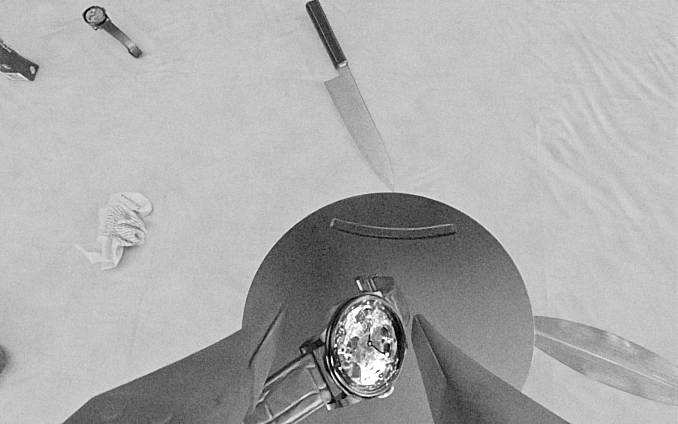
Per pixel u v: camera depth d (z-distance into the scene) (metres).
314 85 0.615
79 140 0.591
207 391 0.079
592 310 0.521
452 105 0.604
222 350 0.098
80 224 0.557
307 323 0.294
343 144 0.588
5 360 0.496
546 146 0.585
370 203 0.286
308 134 0.592
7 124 0.599
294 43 0.636
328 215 0.288
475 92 0.610
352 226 0.292
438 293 0.290
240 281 0.534
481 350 0.293
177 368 0.087
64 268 0.540
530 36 0.637
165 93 0.612
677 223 0.553
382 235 0.292
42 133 0.595
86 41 0.639
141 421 0.068
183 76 0.620
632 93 0.608
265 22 0.647
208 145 0.588
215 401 0.078
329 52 0.612
